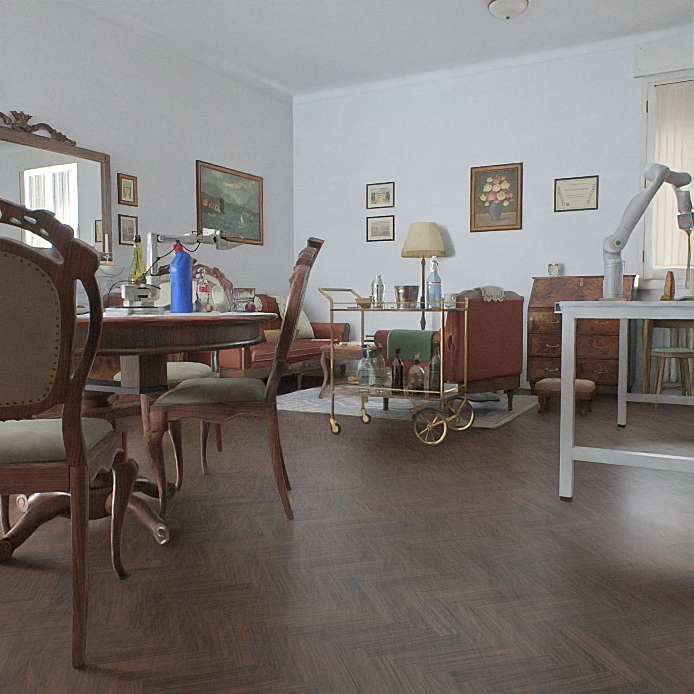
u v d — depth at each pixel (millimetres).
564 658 1535
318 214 7300
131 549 2222
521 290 6278
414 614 1754
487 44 5931
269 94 6990
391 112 6815
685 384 5117
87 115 4996
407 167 6764
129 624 1704
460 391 4095
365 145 6978
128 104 5338
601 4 5139
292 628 1680
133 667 1503
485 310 4588
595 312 2641
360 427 4370
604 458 2655
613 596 1857
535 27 5566
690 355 4909
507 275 6334
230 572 2030
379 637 1634
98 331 1458
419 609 1782
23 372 1436
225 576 2001
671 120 5574
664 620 1716
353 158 7054
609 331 5479
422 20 5420
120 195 5261
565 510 2622
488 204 6378
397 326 6917
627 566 2066
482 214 6411
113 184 5228
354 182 7064
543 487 2947
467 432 4191
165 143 5706
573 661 1522
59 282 1402
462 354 4446
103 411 2387
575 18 5391
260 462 3423
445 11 5254
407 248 6378
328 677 1461
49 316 1415
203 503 2728
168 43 5693
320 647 1588
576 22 5469
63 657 1547
